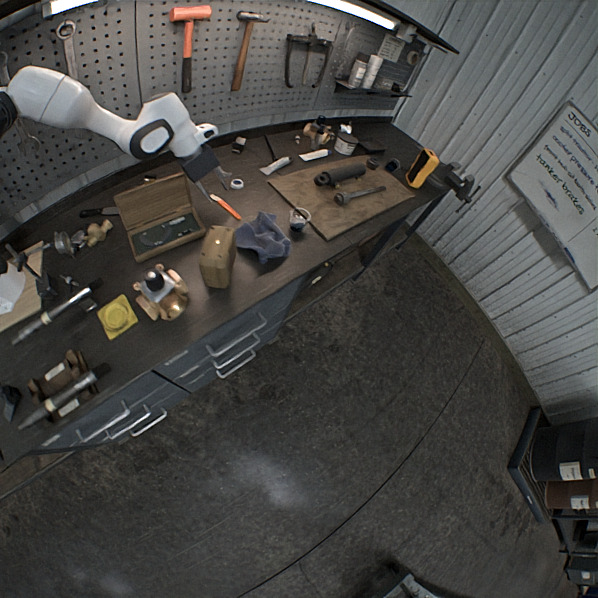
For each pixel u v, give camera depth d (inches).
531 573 33.48
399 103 58.25
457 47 35.16
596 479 29.16
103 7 8.37
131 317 23.30
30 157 16.64
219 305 26.16
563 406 56.60
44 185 21.01
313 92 38.24
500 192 53.21
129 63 16.78
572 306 46.69
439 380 67.39
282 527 43.38
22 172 17.01
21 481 25.63
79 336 21.10
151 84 21.21
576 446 37.83
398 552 42.76
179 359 27.31
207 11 14.86
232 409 53.66
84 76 14.32
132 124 17.55
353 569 39.65
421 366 68.15
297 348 63.14
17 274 19.70
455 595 33.86
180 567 33.46
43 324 18.43
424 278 83.45
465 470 55.94
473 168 56.22
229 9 17.27
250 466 48.82
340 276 64.93
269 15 19.86
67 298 19.74
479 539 44.86
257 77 29.53
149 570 30.84
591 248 35.23
